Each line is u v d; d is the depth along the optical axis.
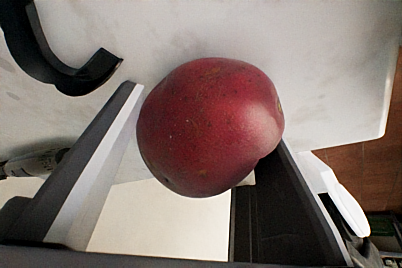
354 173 1.669
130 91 0.064
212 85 0.061
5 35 0.091
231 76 0.061
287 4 0.072
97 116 0.051
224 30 0.084
